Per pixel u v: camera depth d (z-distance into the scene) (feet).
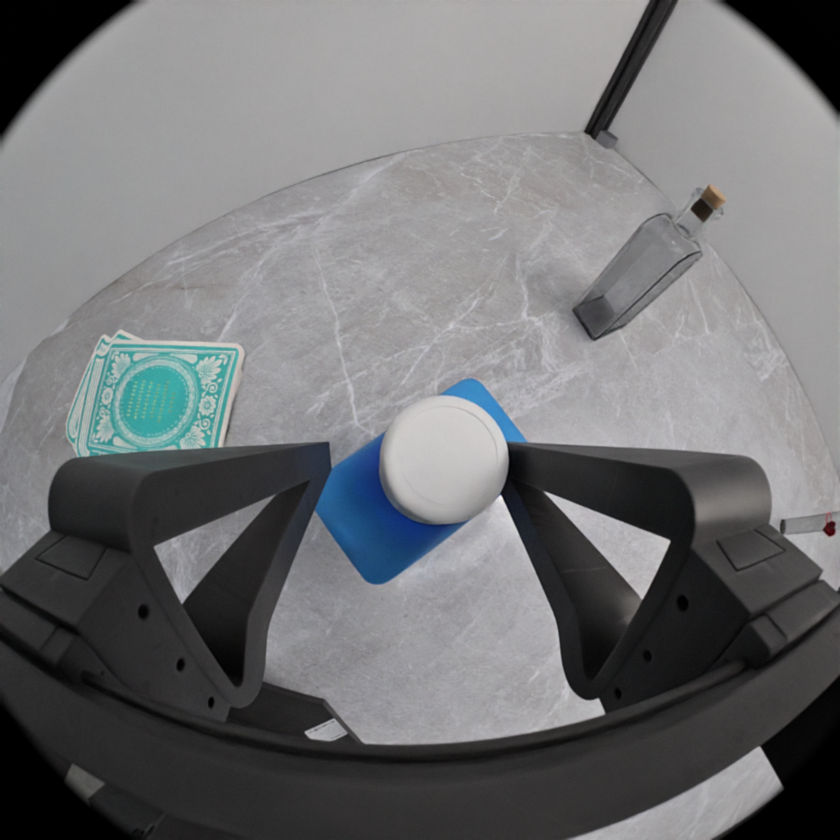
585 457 0.188
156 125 0.548
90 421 0.721
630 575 0.829
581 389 0.971
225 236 0.978
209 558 0.710
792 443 1.091
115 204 0.659
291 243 0.994
